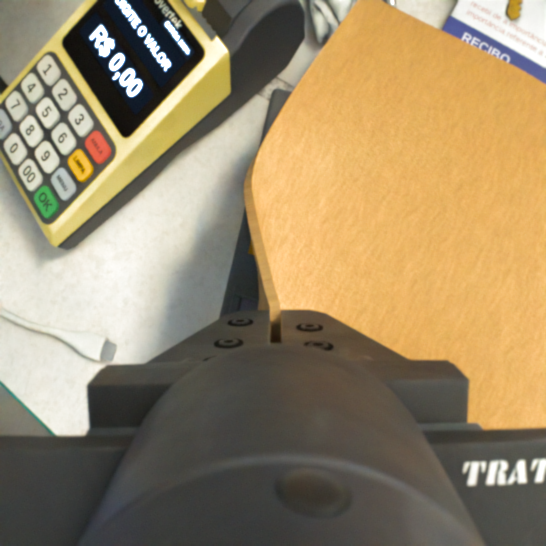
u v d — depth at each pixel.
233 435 0.059
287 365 0.079
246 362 0.082
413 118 0.252
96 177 0.274
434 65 0.267
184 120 0.282
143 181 0.297
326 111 0.249
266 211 0.222
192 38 0.269
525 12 0.303
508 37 0.300
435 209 0.237
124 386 0.102
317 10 0.313
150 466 0.061
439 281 0.229
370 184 0.240
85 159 0.275
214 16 0.274
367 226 0.236
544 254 0.230
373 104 0.253
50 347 0.293
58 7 0.340
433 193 0.239
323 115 0.248
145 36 0.275
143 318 0.292
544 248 0.231
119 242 0.302
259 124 0.311
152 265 0.298
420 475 0.059
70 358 0.290
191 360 0.116
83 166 0.275
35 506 0.094
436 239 0.233
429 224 0.235
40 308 0.298
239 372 0.078
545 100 0.260
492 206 0.236
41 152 0.282
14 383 0.290
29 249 0.306
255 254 0.199
